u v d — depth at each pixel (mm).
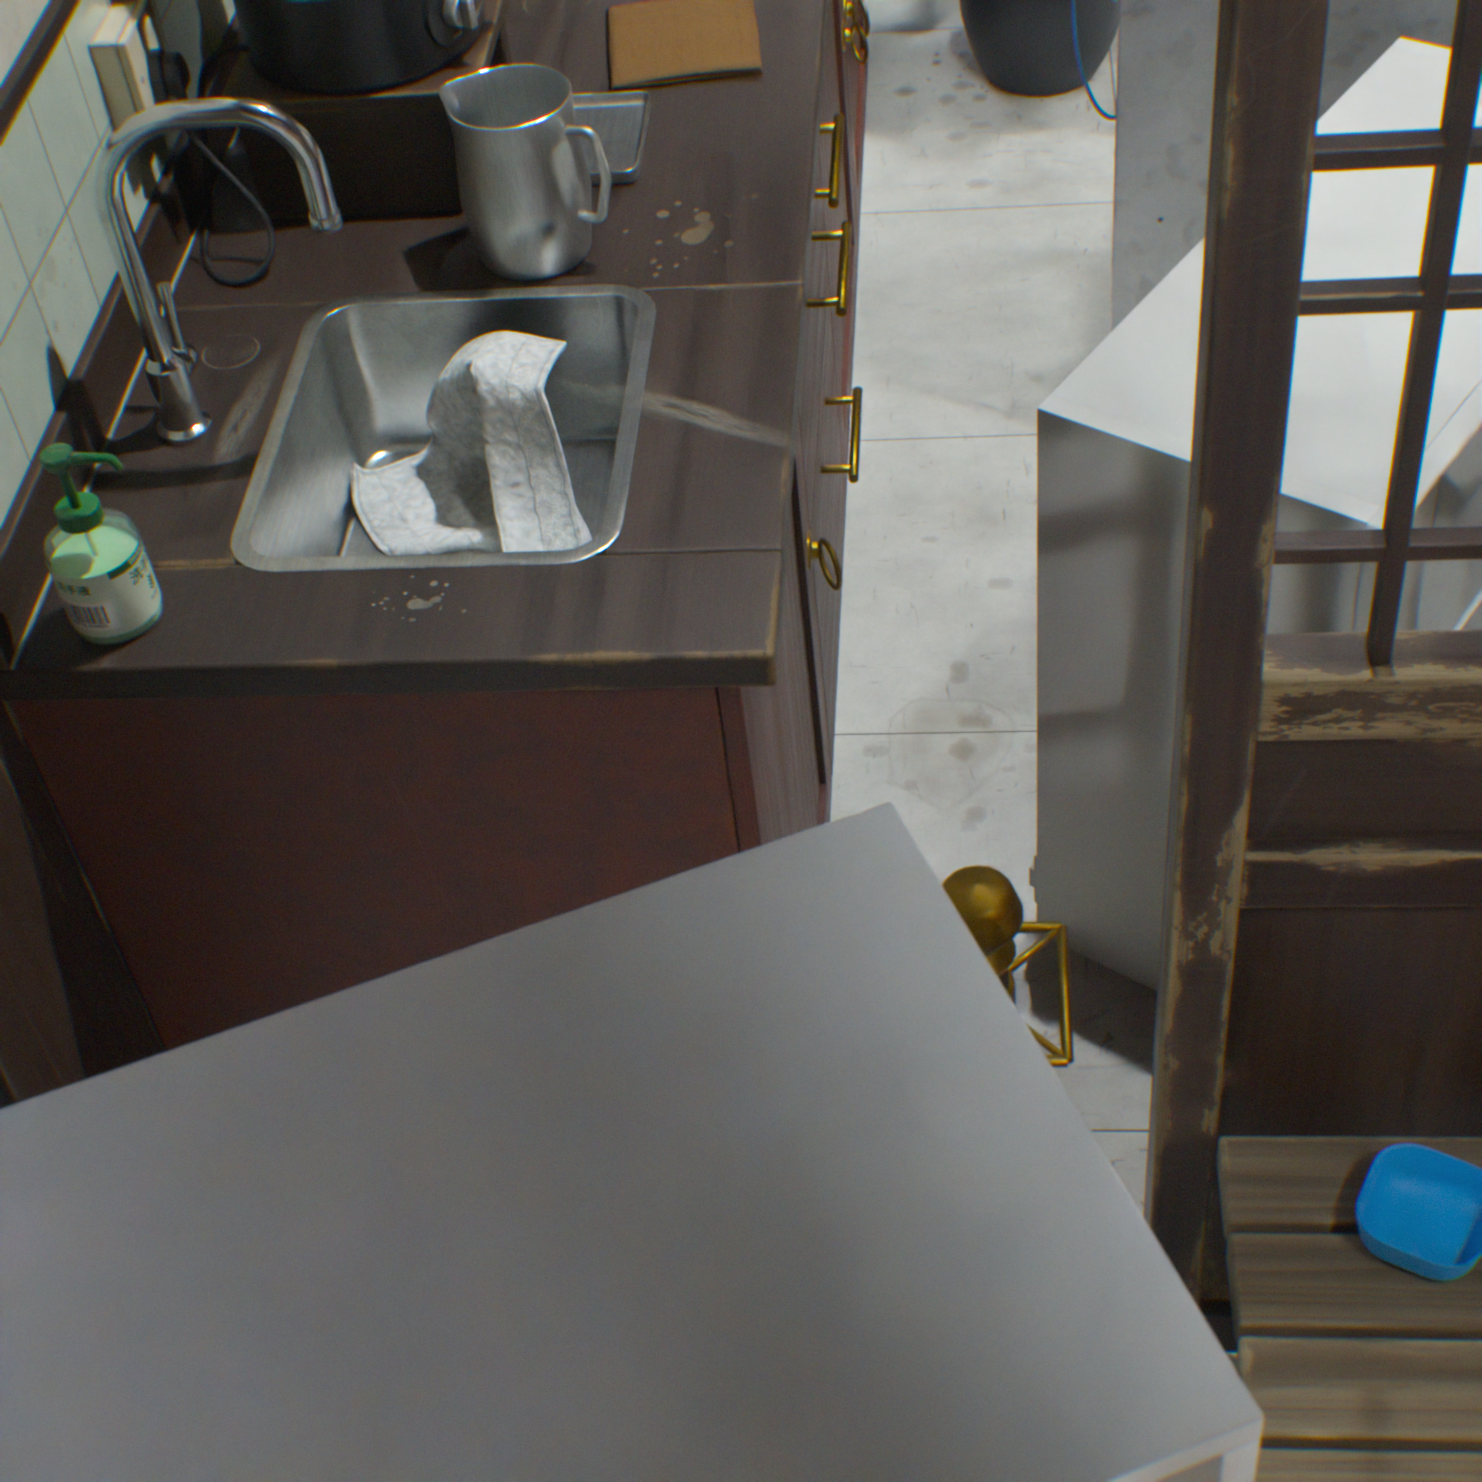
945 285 3535
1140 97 2794
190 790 1839
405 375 2099
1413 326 1338
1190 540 1462
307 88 2060
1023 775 2780
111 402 1952
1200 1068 1818
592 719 1746
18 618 1757
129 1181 934
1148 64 2760
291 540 1927
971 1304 855
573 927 1007
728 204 2107
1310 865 1643
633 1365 851
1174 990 1749
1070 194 3681
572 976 987
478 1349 862
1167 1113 1865
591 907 1014
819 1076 936
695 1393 840
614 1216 898
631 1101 937
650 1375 847
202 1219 917
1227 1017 1771
